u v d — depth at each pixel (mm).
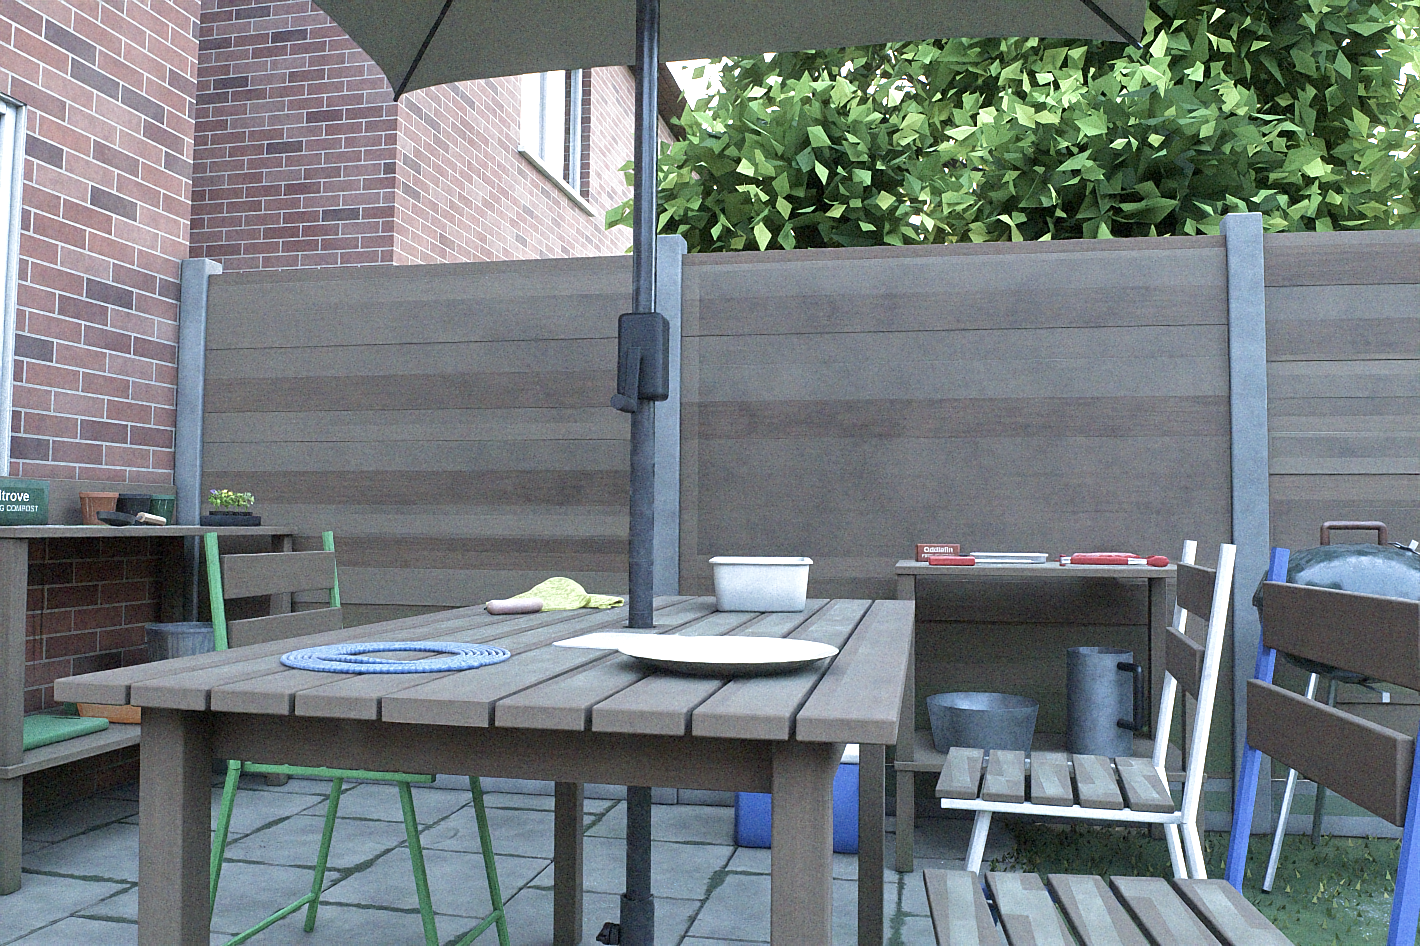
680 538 3474
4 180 3122
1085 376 3257
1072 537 3243
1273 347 3157
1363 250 3121
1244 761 1327
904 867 2772
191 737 1069
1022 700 3020
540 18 2445
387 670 1103
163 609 3701
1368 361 3106
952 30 2415
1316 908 2491
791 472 3415
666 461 3475
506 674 1114
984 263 3332
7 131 3129
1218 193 3825
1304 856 2893
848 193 3843
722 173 4117
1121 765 1934
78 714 3184
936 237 6743
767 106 7077
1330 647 1133
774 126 4078
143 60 3651
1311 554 2703
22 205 3153
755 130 3971
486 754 1046
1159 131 3813
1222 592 1623
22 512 2770
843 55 6366
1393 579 2531
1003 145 4218
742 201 3919
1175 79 4497
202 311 3831
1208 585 1652
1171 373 3210
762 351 3453
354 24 2364
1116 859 2884
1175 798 3154
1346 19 4306
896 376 3366
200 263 3841
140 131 3643
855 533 3368
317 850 2899
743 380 3458
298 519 3737
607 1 2382
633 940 1591
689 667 1094
